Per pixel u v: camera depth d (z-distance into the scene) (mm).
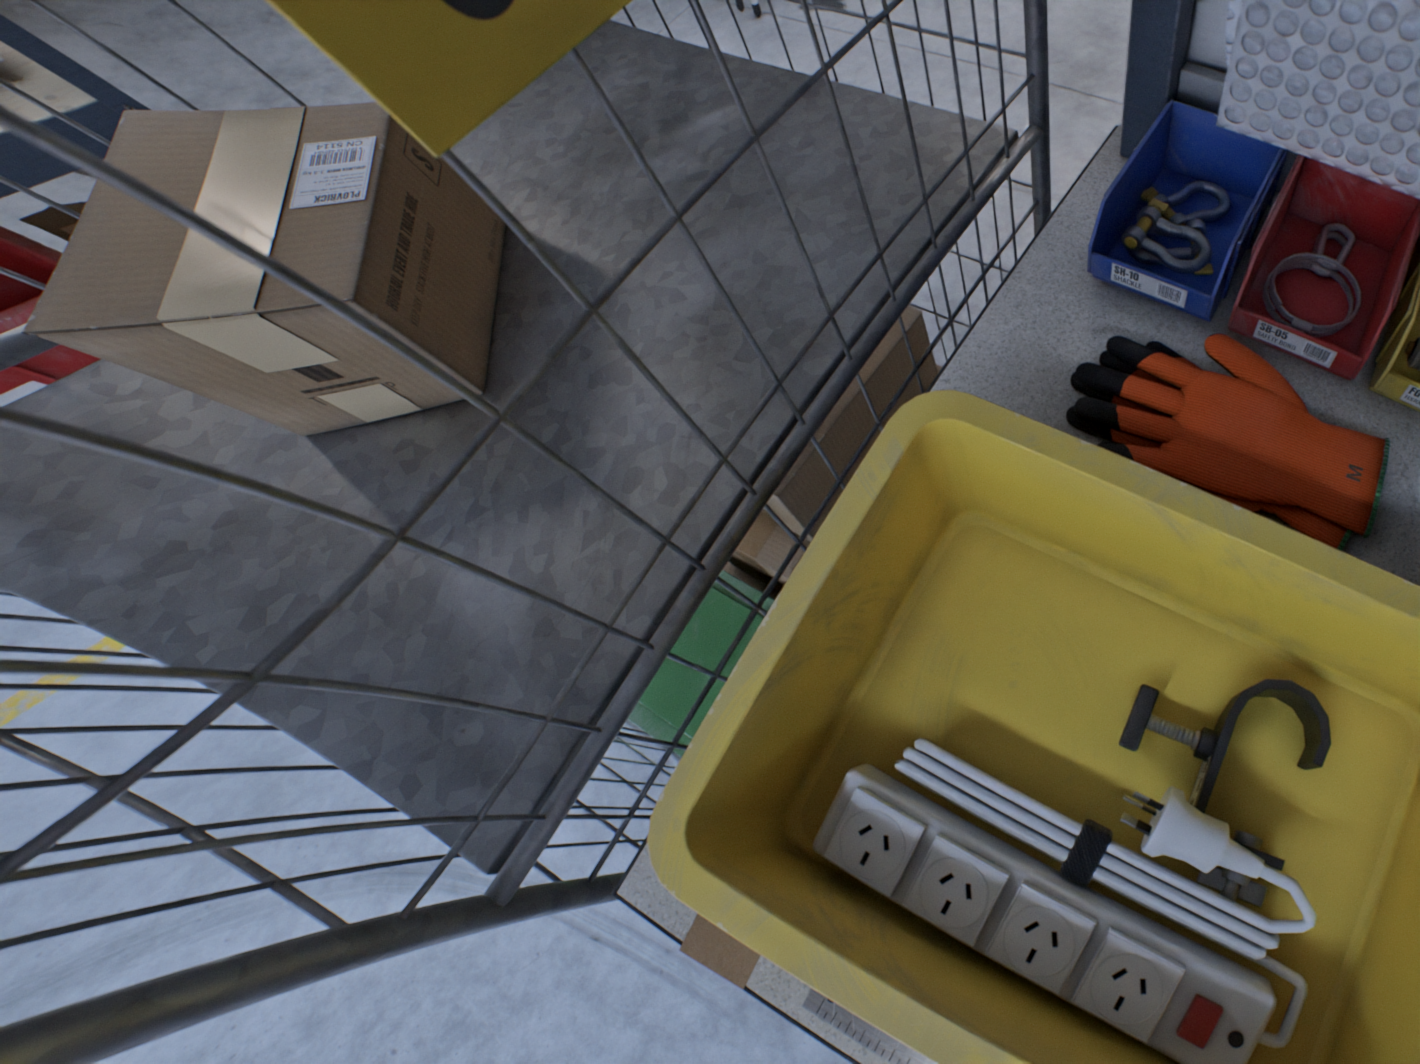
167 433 540
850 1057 361
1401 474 491
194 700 1358
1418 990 308
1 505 516
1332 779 408
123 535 504
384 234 477
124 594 485
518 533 495
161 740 1329
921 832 363
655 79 708
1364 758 412
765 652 342
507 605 473
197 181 480
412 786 425
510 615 470
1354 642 389
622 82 709
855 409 873
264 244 455
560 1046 1101
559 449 523
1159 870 362
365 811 426
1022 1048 280
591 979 1139
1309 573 352
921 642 449
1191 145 575
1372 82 261
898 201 612
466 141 679
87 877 1242
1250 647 442
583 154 663
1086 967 345
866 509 370
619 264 598
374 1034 1121
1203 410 481
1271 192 575
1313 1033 355
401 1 198
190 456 531
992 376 531
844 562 368
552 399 542
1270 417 477
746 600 540
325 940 308
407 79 204
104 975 1182
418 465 522
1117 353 504
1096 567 463
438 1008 1129
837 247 592
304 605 477
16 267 1441
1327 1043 350
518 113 695
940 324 1664
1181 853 344
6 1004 1179
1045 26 547
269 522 506
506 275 601
